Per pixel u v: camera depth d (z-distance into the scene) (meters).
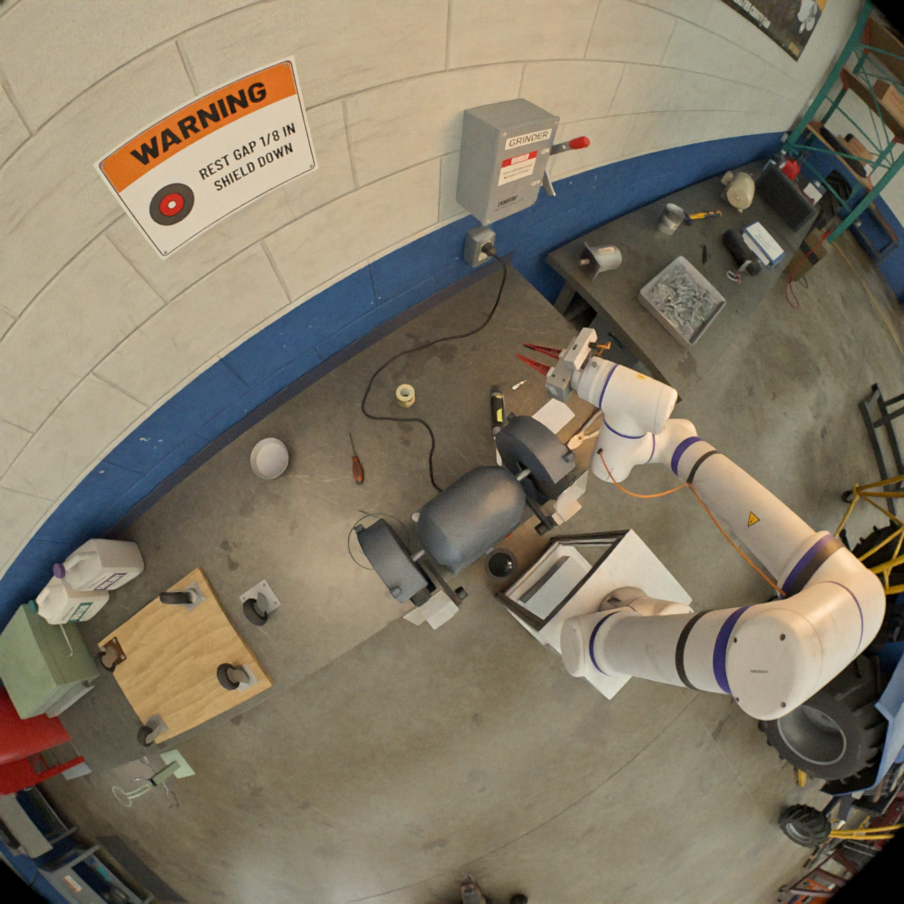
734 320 1.276
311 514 0.990
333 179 0.559
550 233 1.240
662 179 1.357
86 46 0.106
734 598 1.712
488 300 1.203
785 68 0.727
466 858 1.212
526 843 1.249
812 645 0.199
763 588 1.722
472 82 0.504
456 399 1.098
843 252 3.021
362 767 1.427
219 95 0.299
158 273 0.471
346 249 0.739
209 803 1.226
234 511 0.981
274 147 0.430
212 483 1.001
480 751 1.478
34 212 0.223
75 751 1.133
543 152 0.649
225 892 0.869
